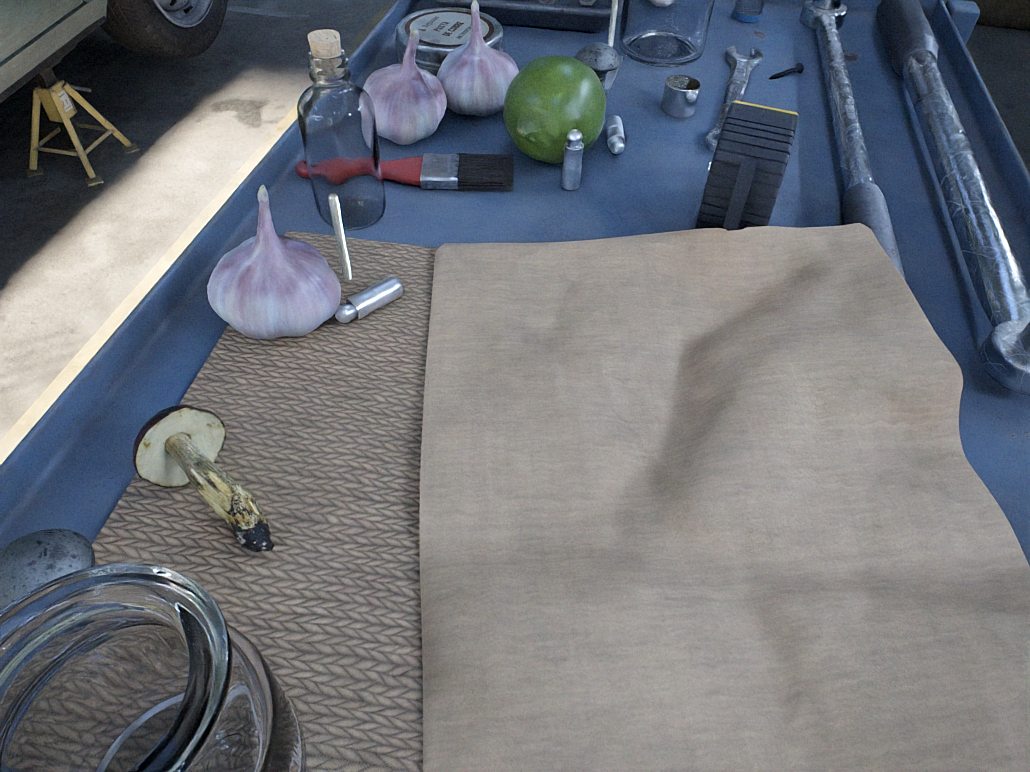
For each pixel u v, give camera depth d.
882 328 0.335
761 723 0.239
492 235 0.419
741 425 0.305
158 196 1.944
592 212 0.439
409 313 0.368
